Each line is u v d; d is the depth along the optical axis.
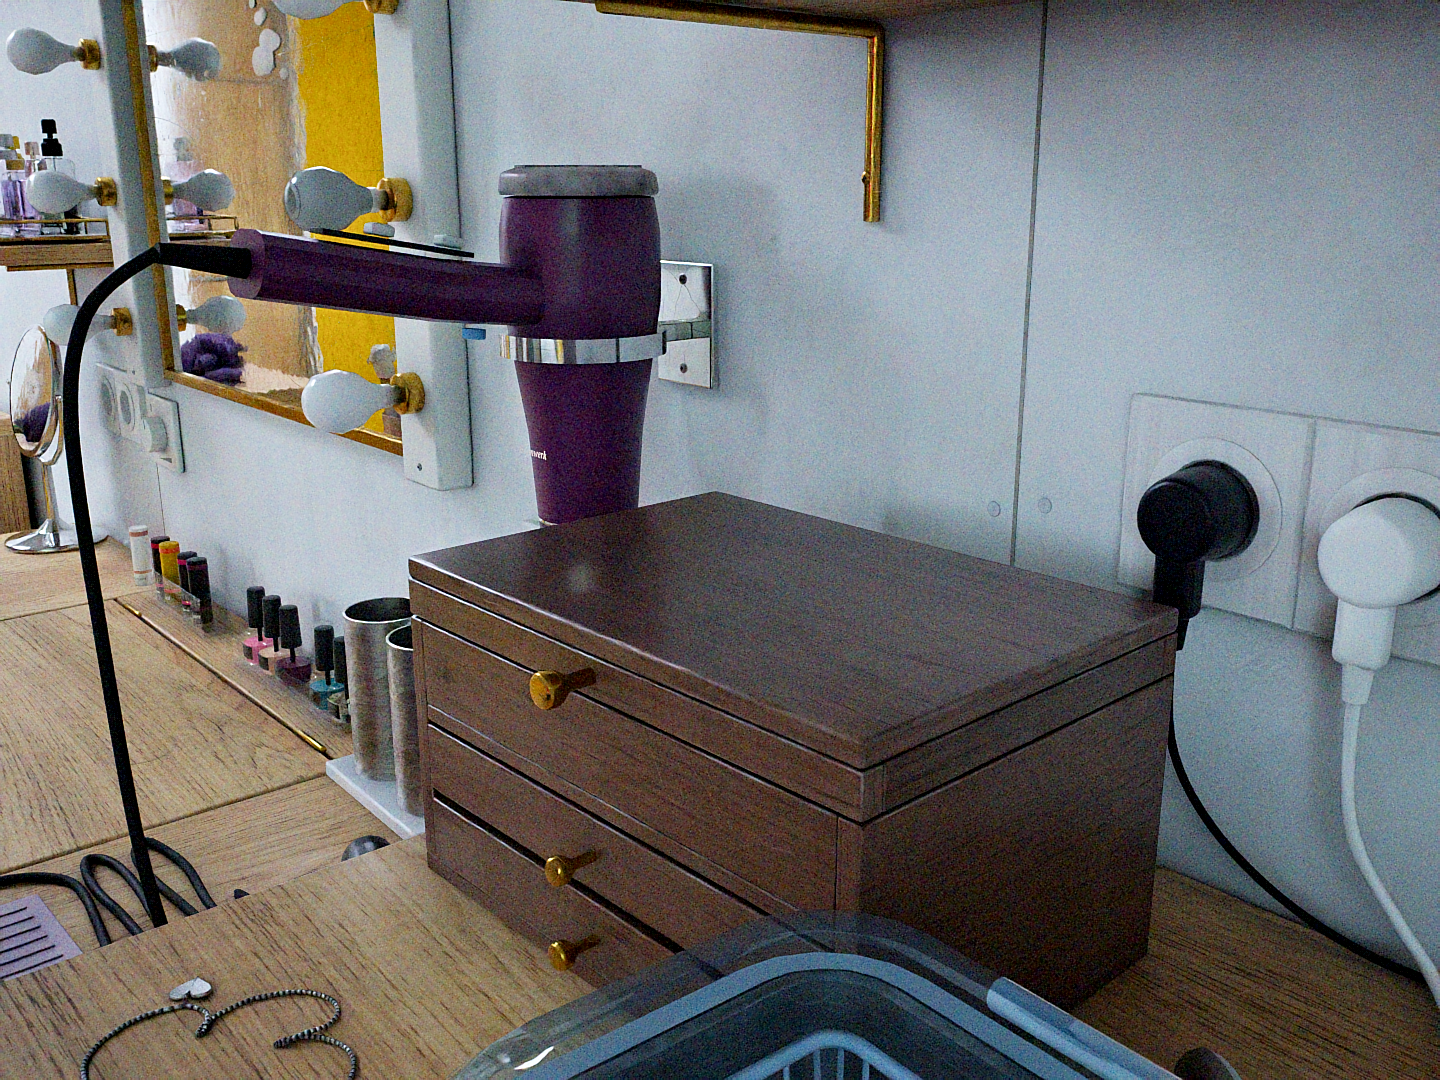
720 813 0.396
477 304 0.630
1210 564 0.515
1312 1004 0.460
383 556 1.102
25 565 1.536
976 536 0.615
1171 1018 0.453
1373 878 0.465
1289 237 0.480
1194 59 0.495
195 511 1.440
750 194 0.690
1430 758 0.474
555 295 0.652
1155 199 0.517
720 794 0.395
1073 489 0.570
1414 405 0.457
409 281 0.604
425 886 0.537
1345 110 0.457
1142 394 0.531
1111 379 0.546
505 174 0.656
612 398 0.677
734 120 0.690
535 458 0.700
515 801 0.485
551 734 0.460
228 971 0.480
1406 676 0.476
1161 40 0.504
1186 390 0.521
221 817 0.933
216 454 1.360
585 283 0.650
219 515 1.385
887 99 0.610
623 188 0.647
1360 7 0.448
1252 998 0.464
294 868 0.864
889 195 0.619
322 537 1.191
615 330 0.663
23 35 1.278
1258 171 0.484
